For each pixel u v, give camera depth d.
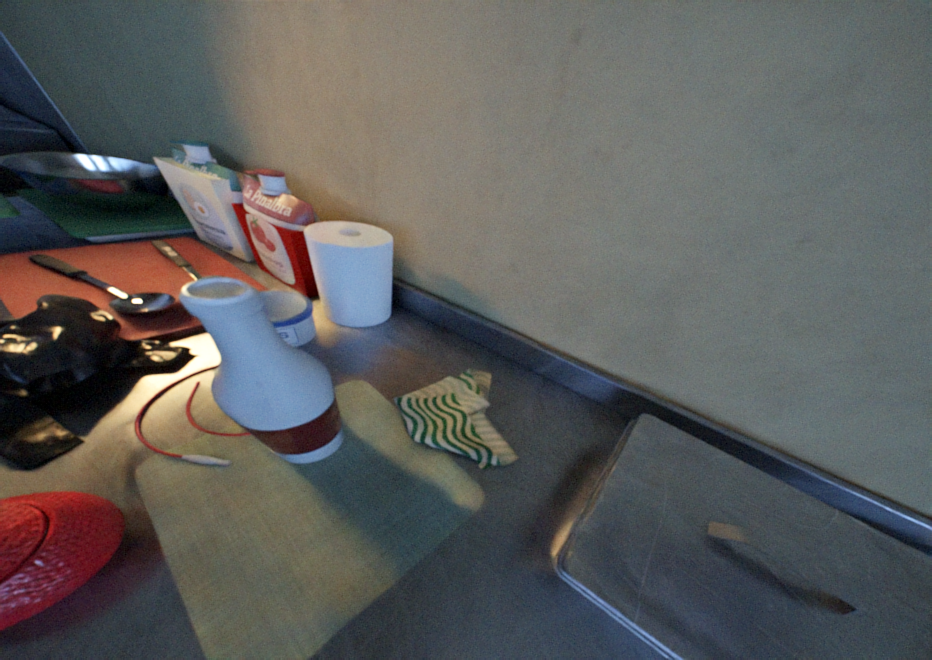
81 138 0.992
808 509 0.331
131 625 0.224
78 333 0.349
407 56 0.340
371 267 0.451
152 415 0.352
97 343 0.364
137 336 0.424
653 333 0.405
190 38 0.484
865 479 0.386
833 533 0.312
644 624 0.220
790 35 0.209
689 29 0.229
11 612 0.185
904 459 0.347
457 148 0.379
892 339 0.285
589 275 0.398
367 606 0.256
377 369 0.477
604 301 0.411
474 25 0.293
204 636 0.224
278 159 0.564
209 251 0.641
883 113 0.210
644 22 0.238
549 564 0.306
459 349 0.556
